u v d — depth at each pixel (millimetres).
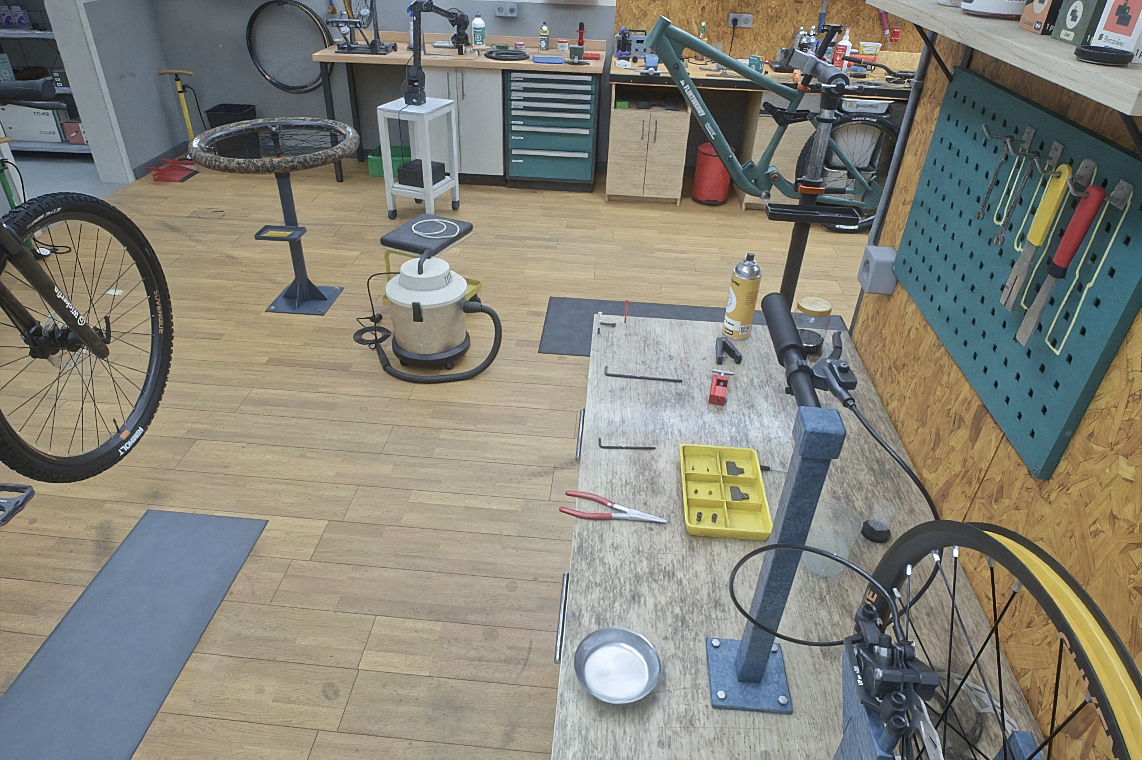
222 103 5280
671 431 1346
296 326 3410
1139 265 739
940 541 544
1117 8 682
